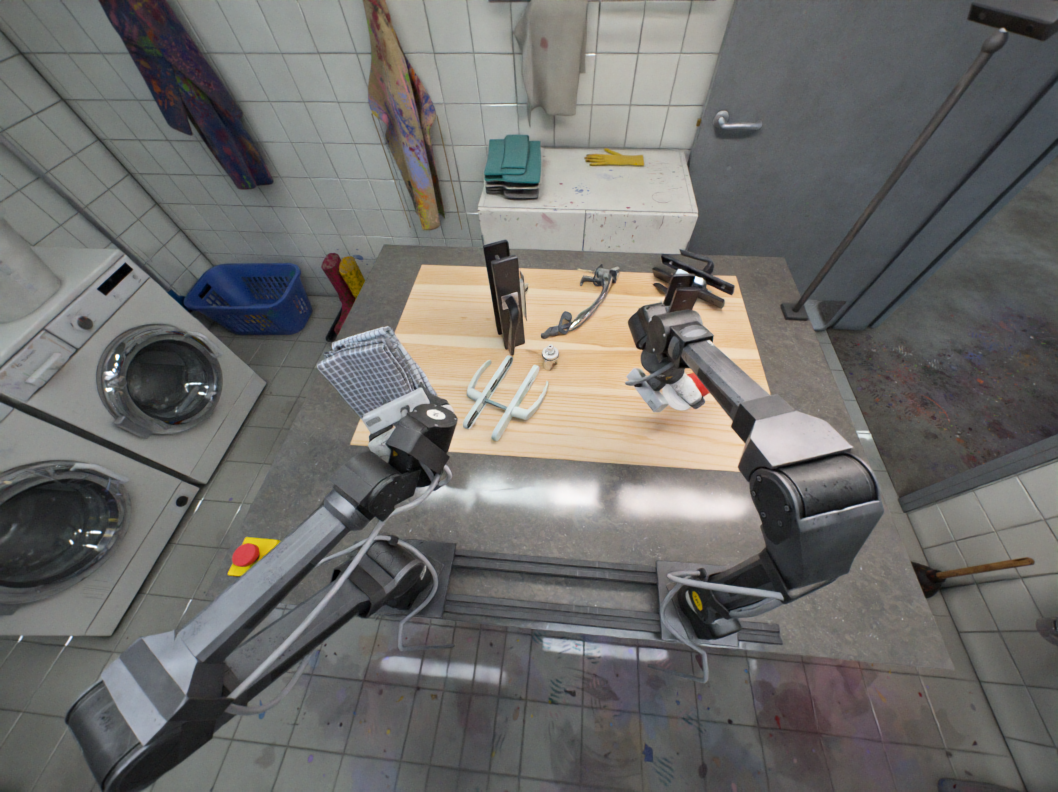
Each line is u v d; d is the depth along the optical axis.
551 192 1.401
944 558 1.450
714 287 1.081
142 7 1.228
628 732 1.256
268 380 2.092
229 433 1.853
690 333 0.478
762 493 0.348
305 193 1.868
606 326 1.054
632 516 0.769
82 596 1.330
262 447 1.866
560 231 1.399
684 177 1.438
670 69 1.347
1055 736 1.103
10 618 1.157
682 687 1.317
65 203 1.634
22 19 1.390
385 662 1.375
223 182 1.857
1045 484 1.162
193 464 1.680
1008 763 1.195
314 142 1.664
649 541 0.741
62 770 1.236
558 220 1.363
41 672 1.382
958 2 1.080
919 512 1.563
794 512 0.313
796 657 1.356
